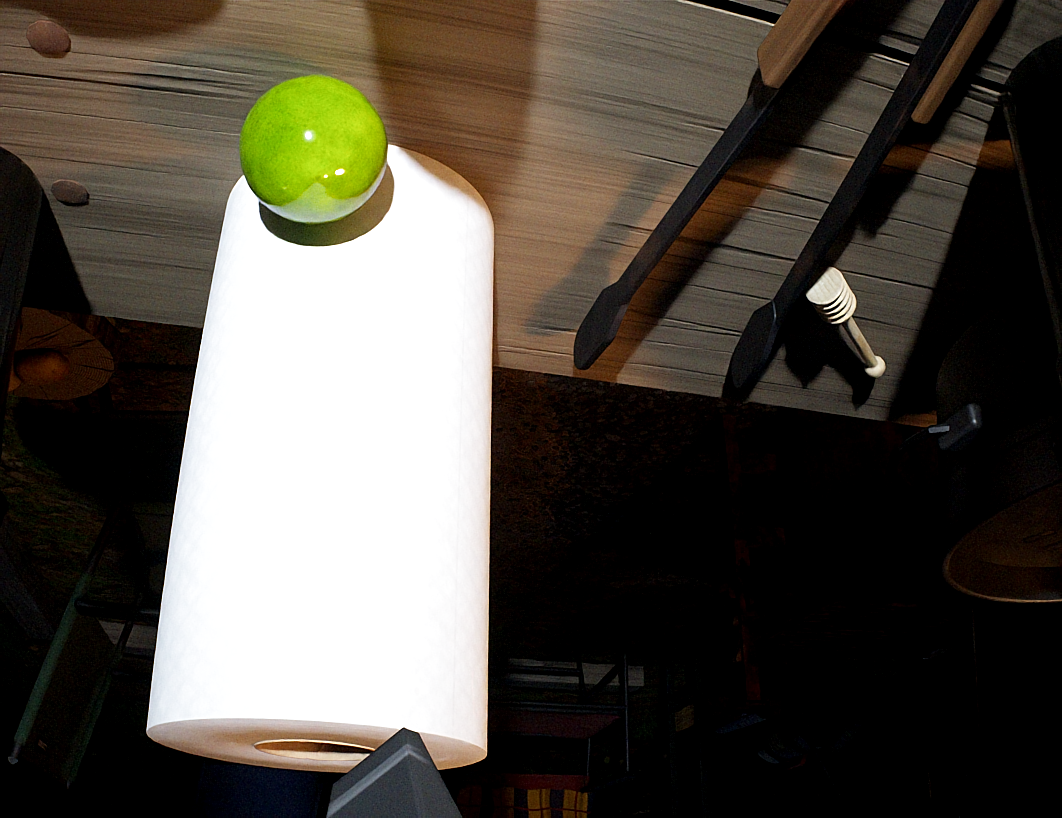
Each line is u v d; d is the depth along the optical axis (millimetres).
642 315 523
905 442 450
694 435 2419
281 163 340
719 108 388
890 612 2054
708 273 489
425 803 70
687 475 2623
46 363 1338
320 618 316
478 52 363
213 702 306
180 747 364
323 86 347
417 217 398
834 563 2049
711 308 516
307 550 325
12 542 3042
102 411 1765
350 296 371
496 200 441
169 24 346
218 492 343
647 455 2513
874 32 349
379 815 73
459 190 422
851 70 366
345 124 343
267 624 314
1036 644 4409
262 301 375
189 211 444
